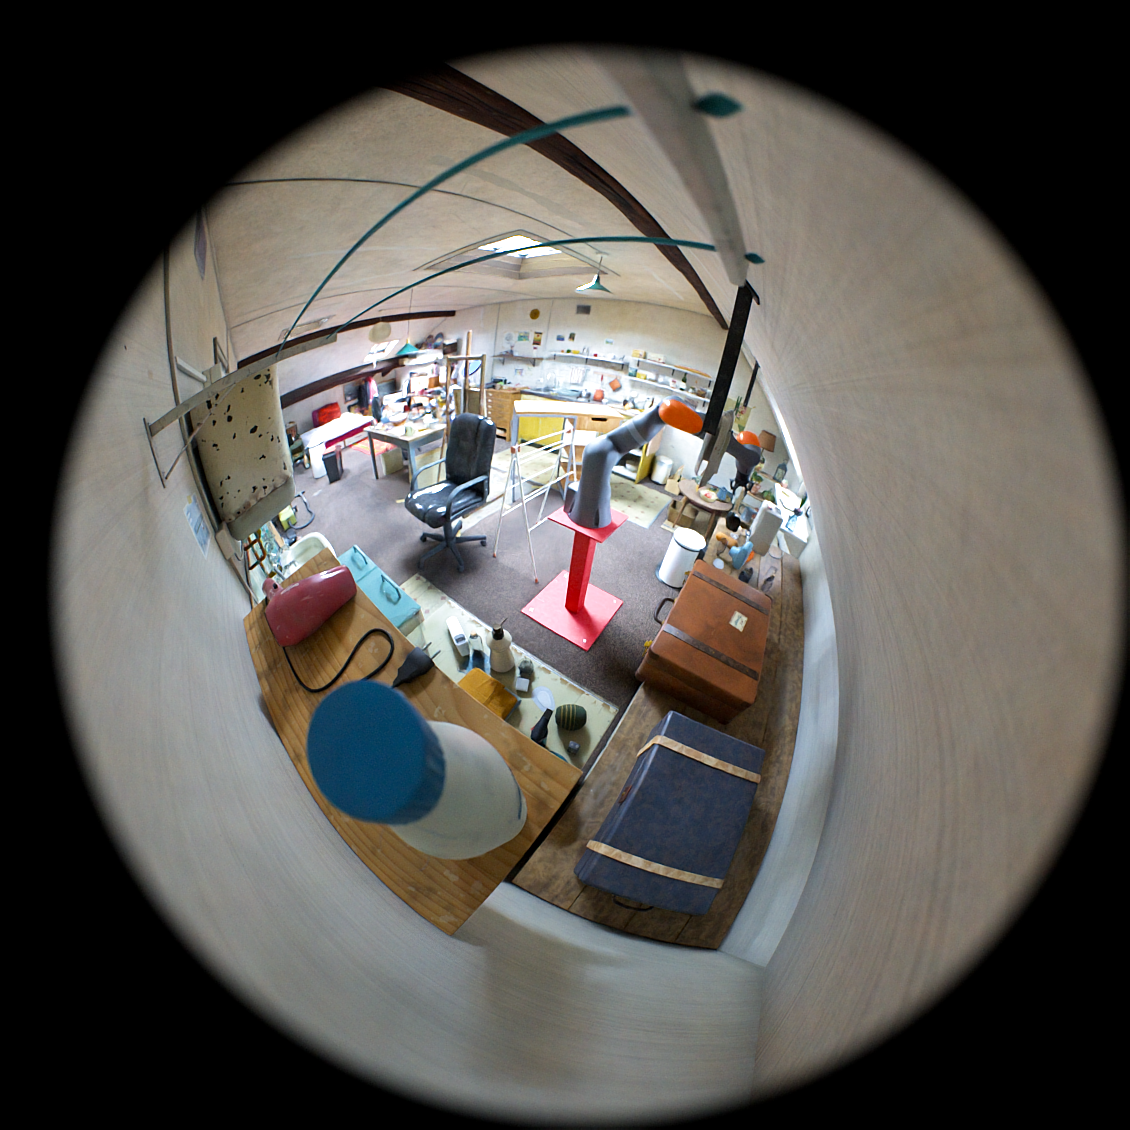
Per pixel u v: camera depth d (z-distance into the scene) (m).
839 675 0.677
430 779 0.066
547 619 2.041
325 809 0.163
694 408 3.281
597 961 0.164
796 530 1.627
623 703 1.698
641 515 3.225
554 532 2.765
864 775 0.184
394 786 0.056
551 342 3.528
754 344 0.700
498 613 2.024
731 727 0.796
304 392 3.002
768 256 0.092
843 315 0.066
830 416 0.227
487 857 0.193
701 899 0.329
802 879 0.293
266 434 0.297
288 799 0.117
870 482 0.167
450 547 2.291
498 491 3.173
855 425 0.153
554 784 0.265
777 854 0.445
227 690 0.123
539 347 3.657
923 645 0.092
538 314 3.260
